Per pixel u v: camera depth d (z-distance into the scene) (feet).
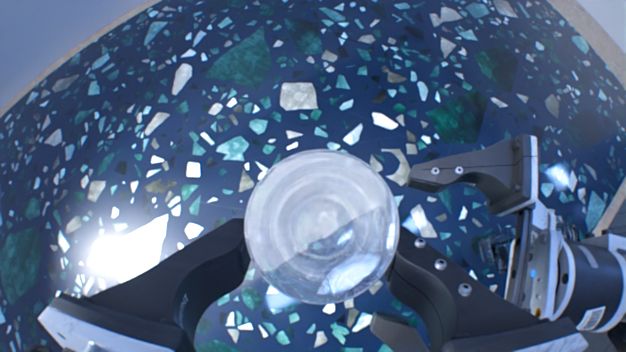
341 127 1.081
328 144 1.057
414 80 1.157
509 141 0.472
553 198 0.961
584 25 1.382
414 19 1.295
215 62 1.210
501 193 0.468
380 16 1.298
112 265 0.900
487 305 0.224
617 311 0.276
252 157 1.044
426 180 0.485
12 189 1.009
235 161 1.040
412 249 0.322
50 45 1.199
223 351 0.806
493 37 1.267
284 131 1.079
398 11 1.315
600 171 0.995
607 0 1.239
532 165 0.416
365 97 1.127
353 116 1.097
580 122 1.089
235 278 0.325
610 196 0.948
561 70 1.206
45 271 0.874
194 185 1.010
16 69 1.125
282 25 1.280
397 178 1.008
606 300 0.286
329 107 1.112
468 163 0.477
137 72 1.215
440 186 0.484
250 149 1.056
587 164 1.009
